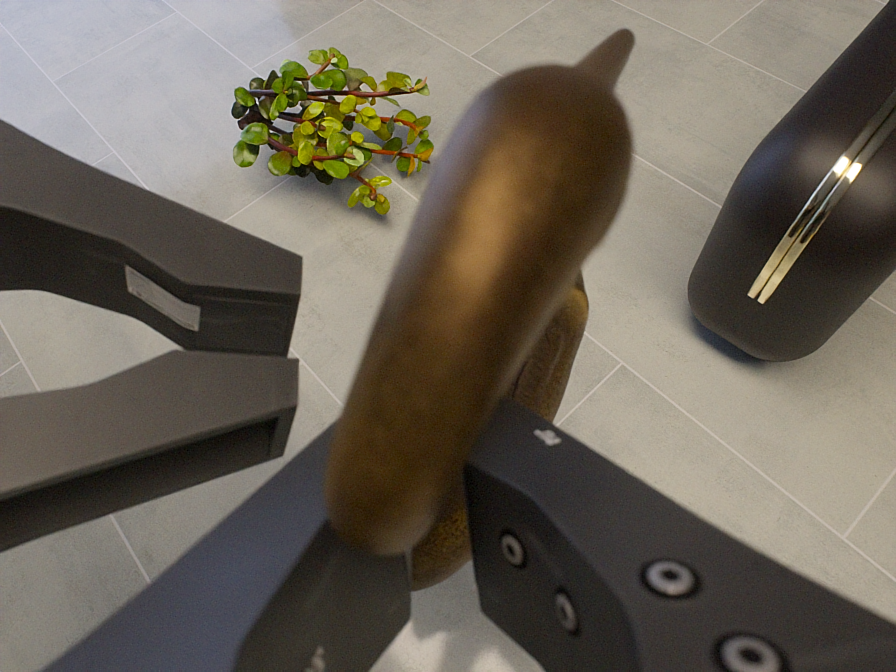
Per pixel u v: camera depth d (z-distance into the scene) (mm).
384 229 303
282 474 81
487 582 83
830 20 349
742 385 243
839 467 223
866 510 214
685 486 225
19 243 107
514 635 80
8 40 429
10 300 305
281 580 60
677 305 264
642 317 263
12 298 305
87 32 423
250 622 54
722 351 251
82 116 375
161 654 52
